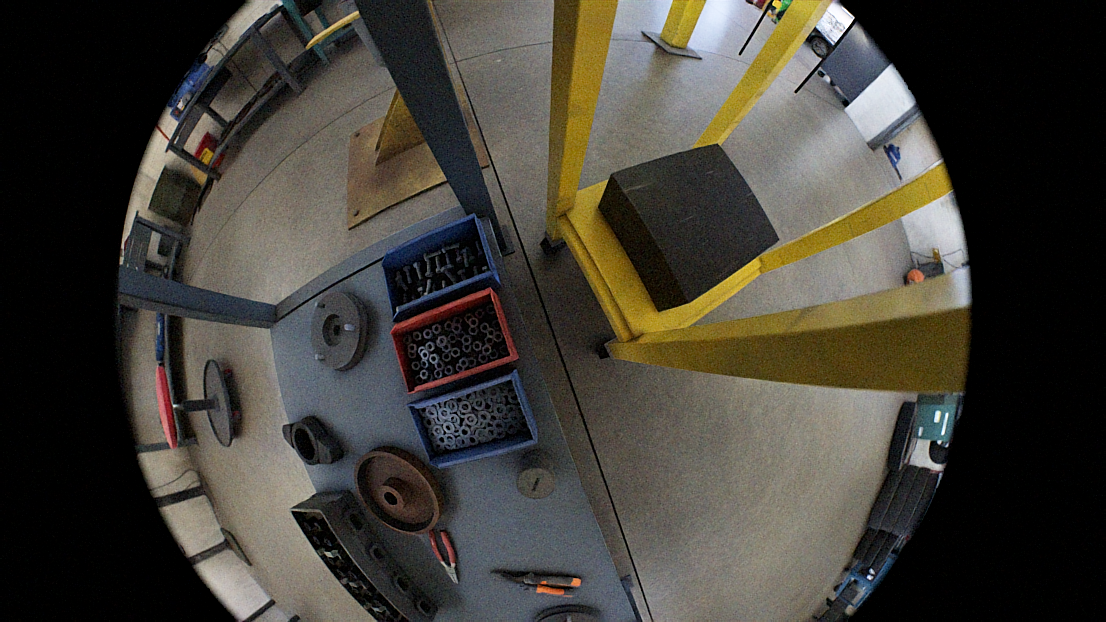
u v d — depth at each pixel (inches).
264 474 21.46
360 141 26.94
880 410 22.23
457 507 15.53
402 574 13.58
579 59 5.62
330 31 7.12
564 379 24.00
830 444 22.30
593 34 4.68
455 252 17.40
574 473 15.93
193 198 26.48
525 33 30.63
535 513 15.54
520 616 13.88
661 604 19.90
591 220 16.67
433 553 14.87
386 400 16.41
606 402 23.76
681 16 21.84
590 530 15.34
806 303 24.95
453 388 16.57
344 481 15.48
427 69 5.85
